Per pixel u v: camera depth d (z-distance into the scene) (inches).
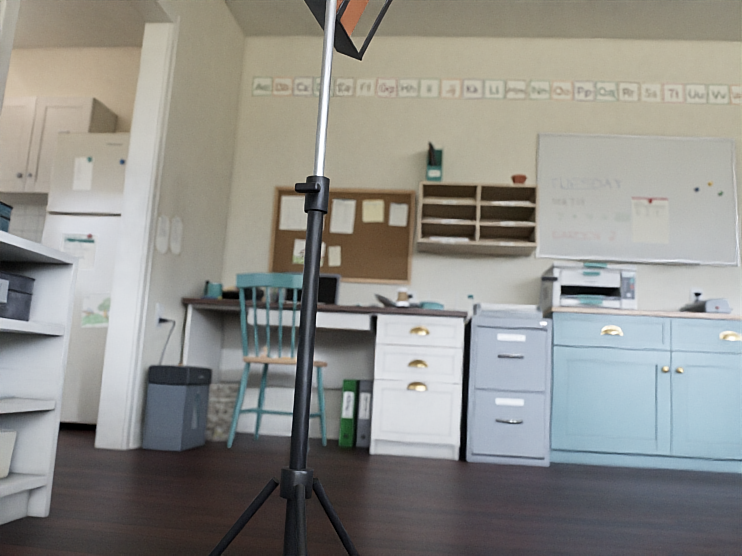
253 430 149.93
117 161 139.74
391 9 150.34
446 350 124.95
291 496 25.93
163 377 113.32
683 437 123.25
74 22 163.34
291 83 163.29
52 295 63.64
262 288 155.71
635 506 83.71
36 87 176.56
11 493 55.34
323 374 148.33
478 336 124.97
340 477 94.65
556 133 154.13
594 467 121.59
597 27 152.33
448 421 123.12
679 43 155.38
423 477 99.05
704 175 149.40
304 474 26.15
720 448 122.28
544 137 154.46
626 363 126.74
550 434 126.49
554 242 150.32
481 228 145.04
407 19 154.25
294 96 162.65
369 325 128.71
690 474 117.85
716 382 124.53
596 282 131.46
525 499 85.05
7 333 63.48
